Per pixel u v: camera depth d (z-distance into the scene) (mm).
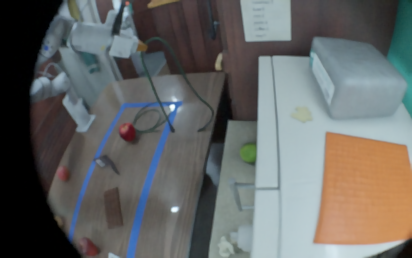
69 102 654
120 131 662
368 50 293
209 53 1136
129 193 548
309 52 458
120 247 402
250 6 385
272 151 269
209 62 1184
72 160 645
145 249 411
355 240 157
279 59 436
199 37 1058
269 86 370
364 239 154
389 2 295
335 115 284
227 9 401
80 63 1668
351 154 242
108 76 1821
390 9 308
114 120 812
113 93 982
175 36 1055
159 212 504
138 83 1013
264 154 267
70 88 649
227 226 423
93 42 304
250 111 633
